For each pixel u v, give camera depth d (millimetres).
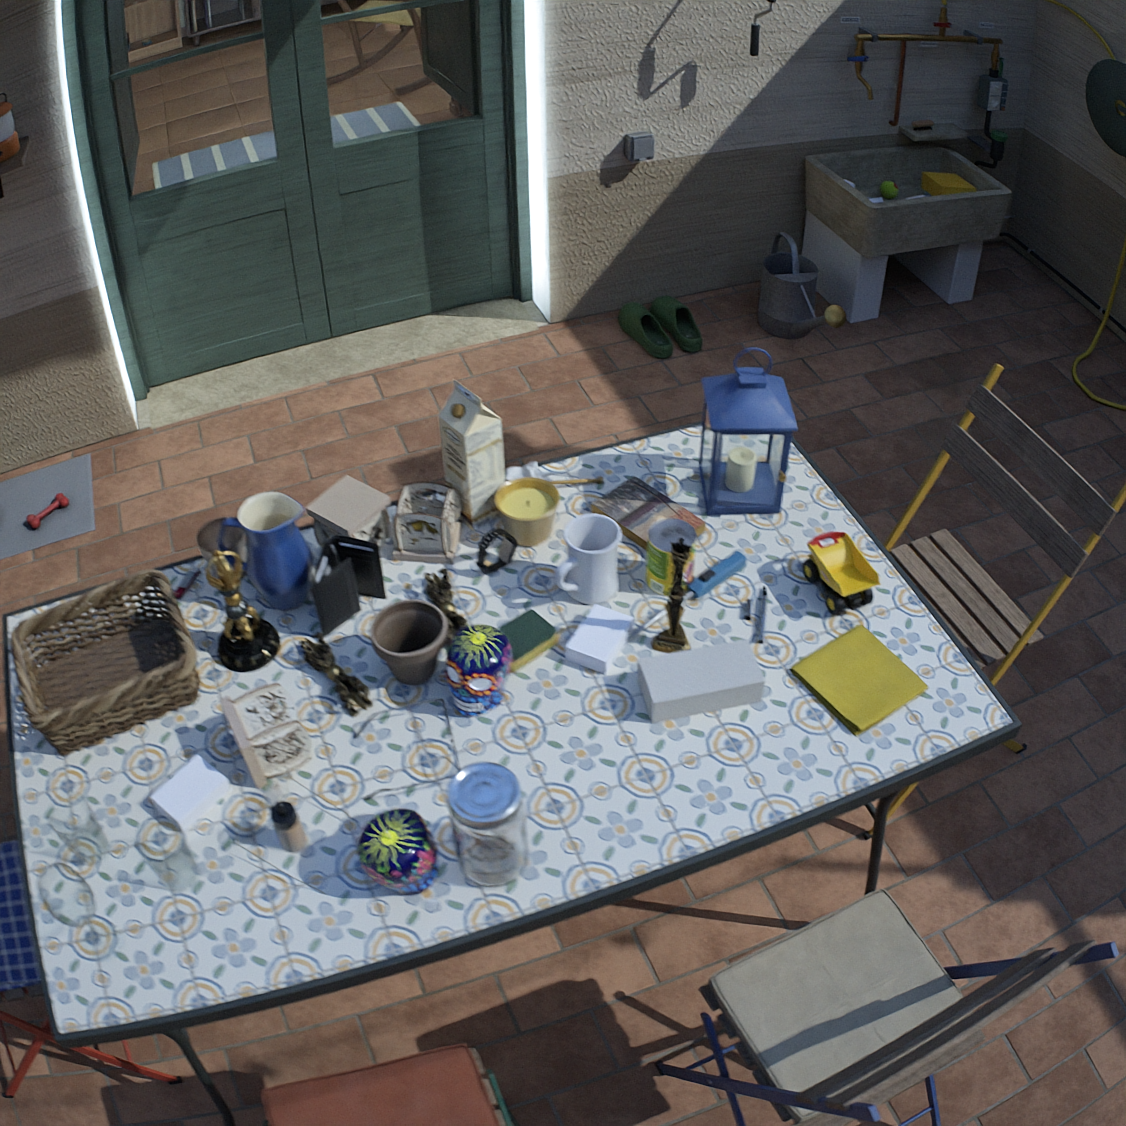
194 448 3260
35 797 1507
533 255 3664
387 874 1346
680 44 3143
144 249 3143
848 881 2233
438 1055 1493
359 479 3144
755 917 2181
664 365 3532
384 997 2050
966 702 1644
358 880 1438
